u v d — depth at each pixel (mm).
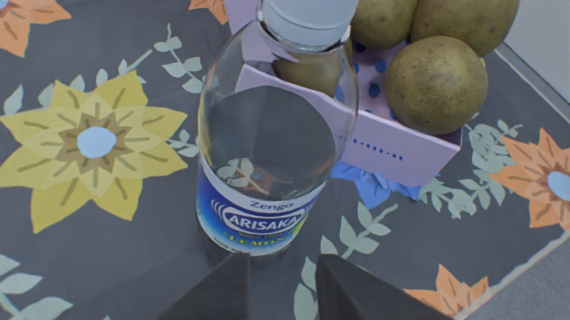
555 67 471
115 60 382
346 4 135
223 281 96
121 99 360
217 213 227
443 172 384
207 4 446
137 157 334
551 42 466
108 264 286
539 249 359
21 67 359
